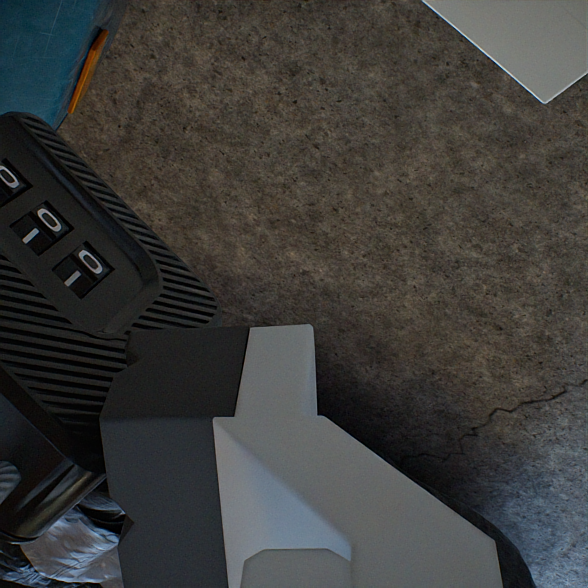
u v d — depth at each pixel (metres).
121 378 0.087
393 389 2.138
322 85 1.676
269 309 2.075
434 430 2.193
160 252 0.118
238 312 2.107
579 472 2.160
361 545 0.064
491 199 1.739
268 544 0.077
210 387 0.085
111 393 0.085
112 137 1.877
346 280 1.962
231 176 1.864
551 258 1.790
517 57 0.299
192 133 1.820
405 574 0.062
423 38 1.566
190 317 0.114
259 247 1.966
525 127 1.624
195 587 0.087
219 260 2.019
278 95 1.714
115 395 0.085
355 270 1.938
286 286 2.018
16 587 2.451
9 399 0.089
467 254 1.837
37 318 0.096
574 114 1.582
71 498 0.092
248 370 0.087
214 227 1.962
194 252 2.023
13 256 0.101
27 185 0.111
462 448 2.209
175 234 2.003
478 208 1.760
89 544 1.999
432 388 2.104
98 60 1.071
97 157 1.921
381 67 1.622
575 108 1.574
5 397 0.089
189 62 1.716
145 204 1.970
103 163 1.927
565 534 2.323
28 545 2.049
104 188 0.118
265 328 0.094
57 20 0.902
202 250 2.013
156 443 0.082
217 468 0.082
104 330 0.103
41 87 0.963
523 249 1.794
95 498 1.875
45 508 0.092
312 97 1.698
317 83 1.676
